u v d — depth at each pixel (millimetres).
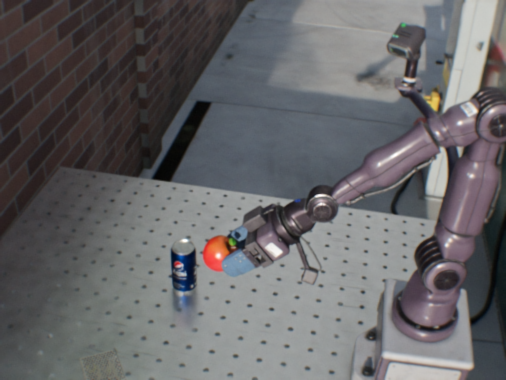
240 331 1308
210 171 3332
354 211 1694
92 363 1163
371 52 4962
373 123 3895
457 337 1080
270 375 1211
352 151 3583
